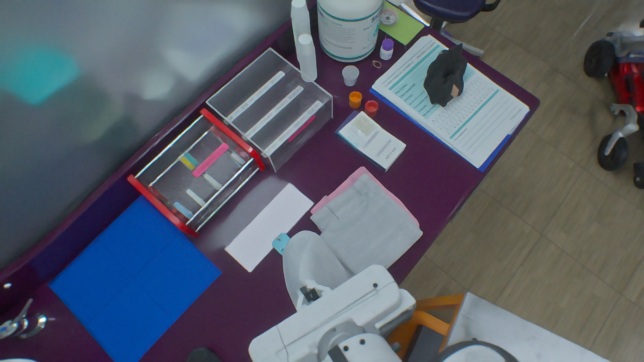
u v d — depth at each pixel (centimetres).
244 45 88.5
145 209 87.0
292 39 97.8
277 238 79.9
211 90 86.6
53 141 63.2
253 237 85.1
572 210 184.2
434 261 175.2
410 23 106.3
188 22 70.7
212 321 78.8
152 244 84.2
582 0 231.7
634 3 230.5
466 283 171.9
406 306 45.5
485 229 180.6
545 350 75.3
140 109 75.4
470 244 178.1
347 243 81.2
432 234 85.8
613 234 180.0
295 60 101.7
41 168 64.7
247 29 85.7
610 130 199.9
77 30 54.4
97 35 57.4
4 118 54.9
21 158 60.6
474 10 167.2
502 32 221.6
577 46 219.1
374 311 44.8
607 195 187.0
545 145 196.3
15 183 62.8
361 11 84.1
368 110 93.1
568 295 170.0
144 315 78.9
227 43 83.4
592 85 209.7
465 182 90.1
